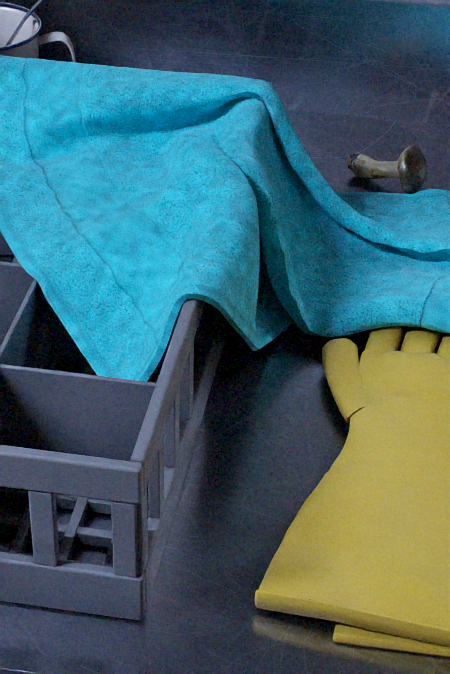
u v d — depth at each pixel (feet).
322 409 2.846
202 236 2.709
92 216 2.938
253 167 2.877
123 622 2.390
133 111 3.165
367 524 2.508
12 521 2.532
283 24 3.718
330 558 2.453
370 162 3.528
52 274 2.783
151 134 3.224
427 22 3.649
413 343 2.934
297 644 2.358
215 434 2.779
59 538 2.525
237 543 2.543
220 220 2.734
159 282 2.763
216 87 3.145
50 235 2.883
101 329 2.742
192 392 2.649
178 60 3.827
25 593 2.397
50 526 2.300
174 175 2.990
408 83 3.753
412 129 3.777
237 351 2.992
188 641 2.359
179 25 3.769
